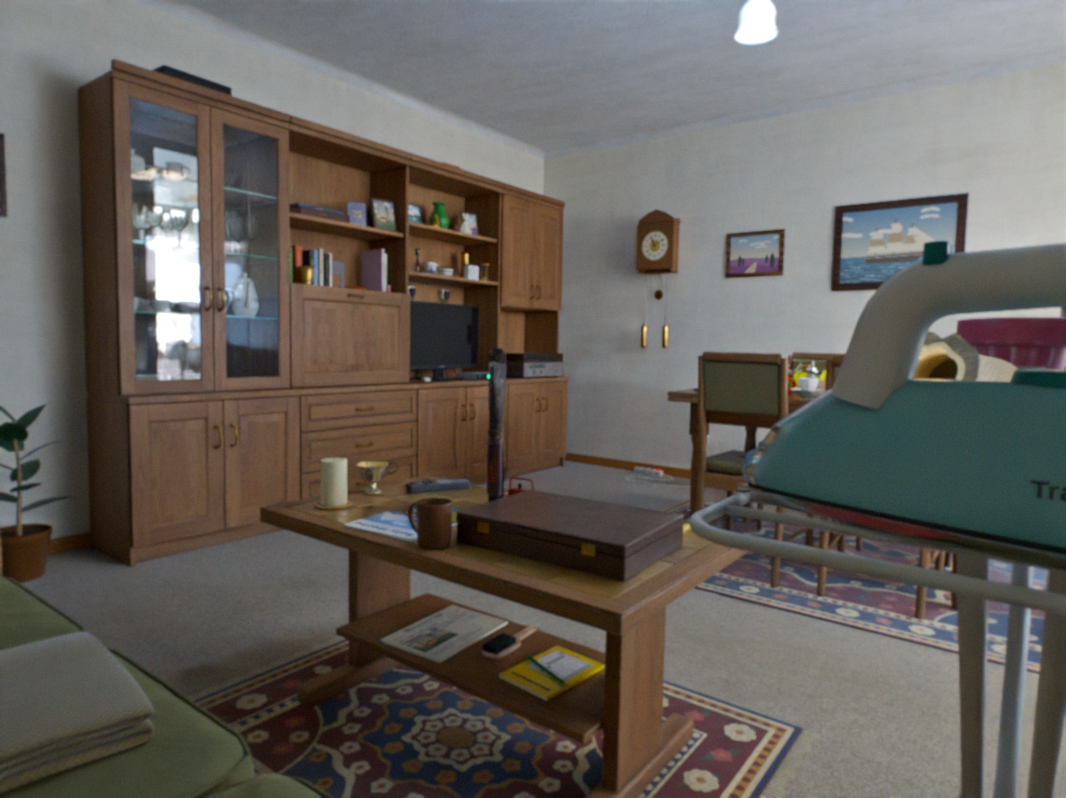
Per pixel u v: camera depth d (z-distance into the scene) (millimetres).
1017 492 297
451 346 4574
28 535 2610
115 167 2753
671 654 2129
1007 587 263
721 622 2385
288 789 819
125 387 2830
